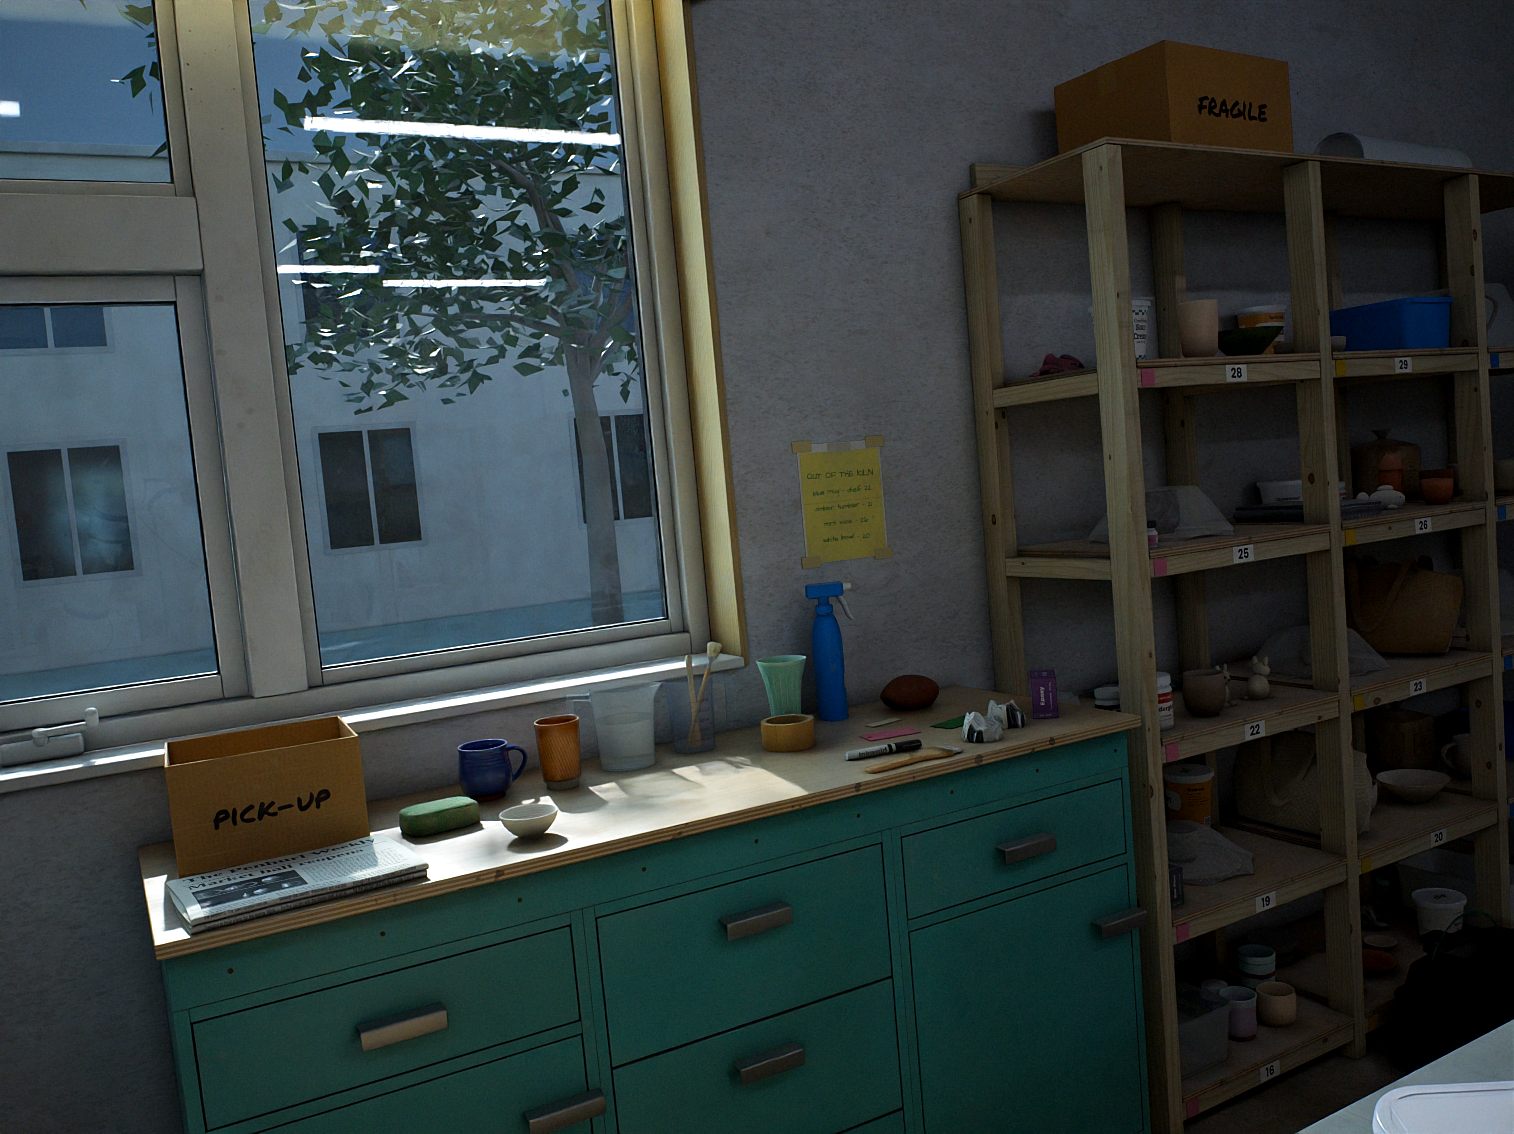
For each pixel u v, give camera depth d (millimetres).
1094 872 2179
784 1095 1877
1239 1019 2581
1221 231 3022
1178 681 2773
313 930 1537
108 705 2001
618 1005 1741
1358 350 2873
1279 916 3182
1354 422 3287
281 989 1520
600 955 1727
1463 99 3503
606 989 1731
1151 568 2322
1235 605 3073
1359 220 3282
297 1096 1531
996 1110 2082
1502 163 3603
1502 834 2909
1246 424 3079
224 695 2087
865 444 2523
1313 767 2789
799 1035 1888
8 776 1806
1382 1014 2701
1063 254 2774
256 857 1726
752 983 1846
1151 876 2351
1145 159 2397
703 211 2331
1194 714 2491
